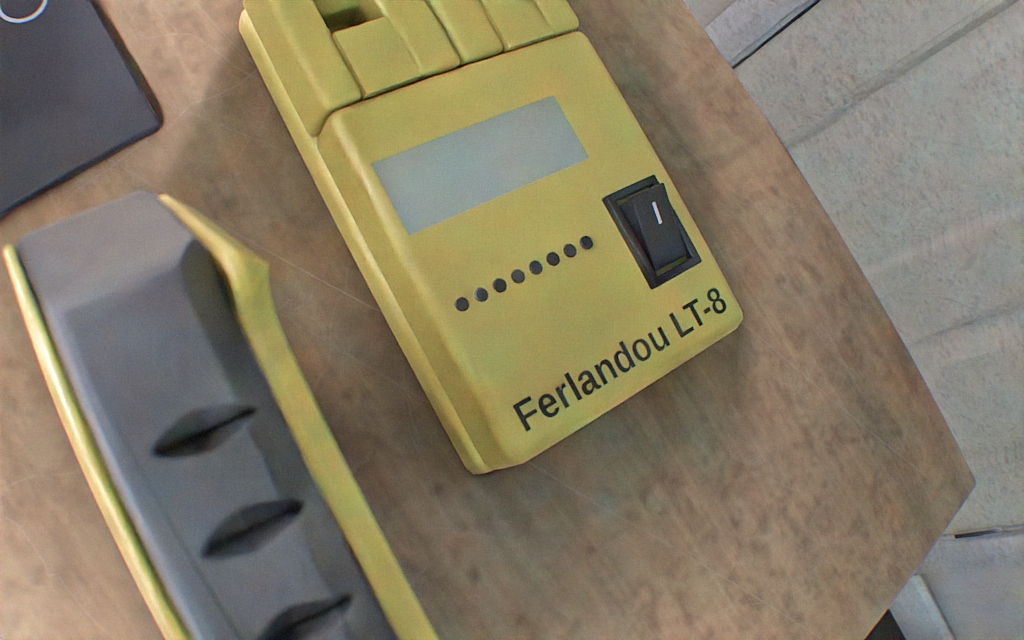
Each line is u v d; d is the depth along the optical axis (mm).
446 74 183
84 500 157
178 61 187
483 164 180
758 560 212
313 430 71
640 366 182
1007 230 861
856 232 1045
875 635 1284
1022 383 938
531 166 184
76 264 65
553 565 191
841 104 964
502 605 184
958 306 966
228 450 61
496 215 178
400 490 183
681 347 187
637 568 199
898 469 239
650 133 233
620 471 204
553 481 196
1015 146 807
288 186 190
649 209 187
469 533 186
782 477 221
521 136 185
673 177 232
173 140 183
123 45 183
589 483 200
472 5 190
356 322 189
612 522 199
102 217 73
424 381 185
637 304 186
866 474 233
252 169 188
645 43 241
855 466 232
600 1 239
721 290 195
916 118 893
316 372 182
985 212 886
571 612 190
